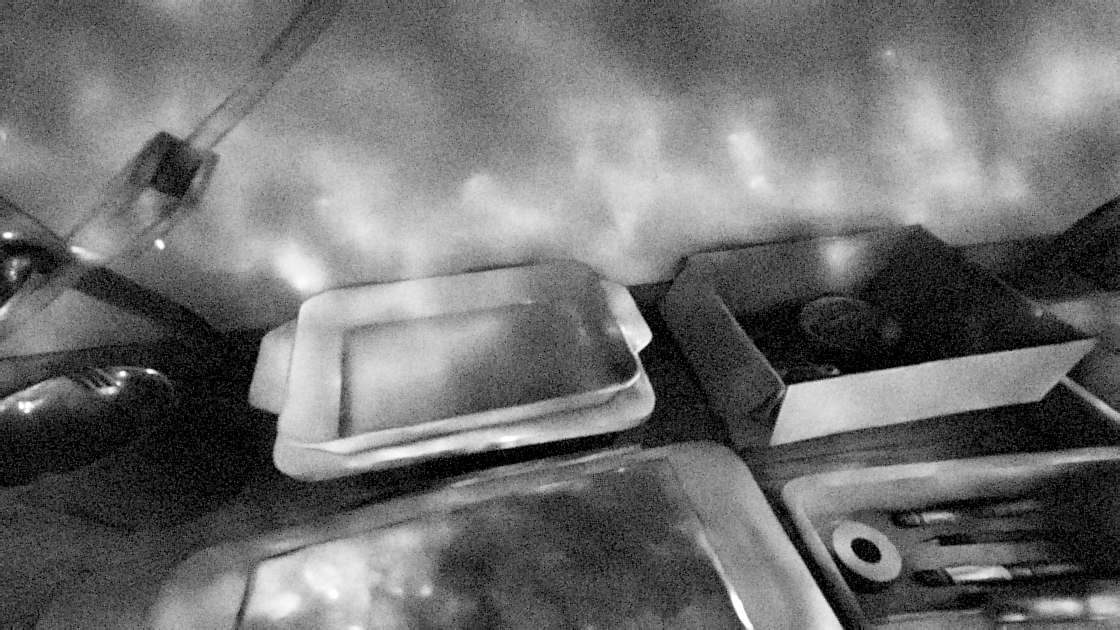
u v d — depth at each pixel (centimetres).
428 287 57.6
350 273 59.3
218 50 38.8
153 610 36.4
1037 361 53.4
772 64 47.7
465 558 38.2
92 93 40.0
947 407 56.7
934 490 55.0
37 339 59.5
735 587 37.6
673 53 44.9
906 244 69.7
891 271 73.0
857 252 69.1
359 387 51.7
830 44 47.5
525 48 42.1
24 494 42.9
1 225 34.0
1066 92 58.5
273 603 36.4
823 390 48.9
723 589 37.2
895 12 46.5
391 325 58.1
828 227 69.7
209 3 36.6
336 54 40.1
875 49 48.9
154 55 38.6
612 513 40.6
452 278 57.5
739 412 53.9
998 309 60.5
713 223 64.2
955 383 53.3
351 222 53.1
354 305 57.1
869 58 49.5
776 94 50.4
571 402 46.4
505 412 44.6
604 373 53.5
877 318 76.3
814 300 76.7
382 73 41.6
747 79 48.4
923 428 65.7
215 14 37.1
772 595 37.4
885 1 45.5
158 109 41.4
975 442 64.6
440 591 36.8
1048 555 55.6
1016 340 59.7
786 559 38.8
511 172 51.6
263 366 47.4
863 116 55.0
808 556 45.6
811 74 49.5
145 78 39.6
